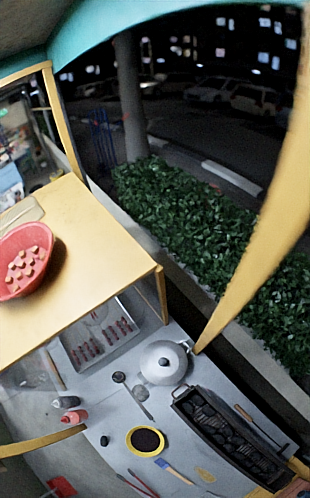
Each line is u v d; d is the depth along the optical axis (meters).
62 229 0.510
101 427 0.564
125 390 0.668
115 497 0.676
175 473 0.431
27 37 0.155
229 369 1.388
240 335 1.070
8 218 0.567
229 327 1.105
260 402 1.205
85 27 0.140
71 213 0.549
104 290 0.395
